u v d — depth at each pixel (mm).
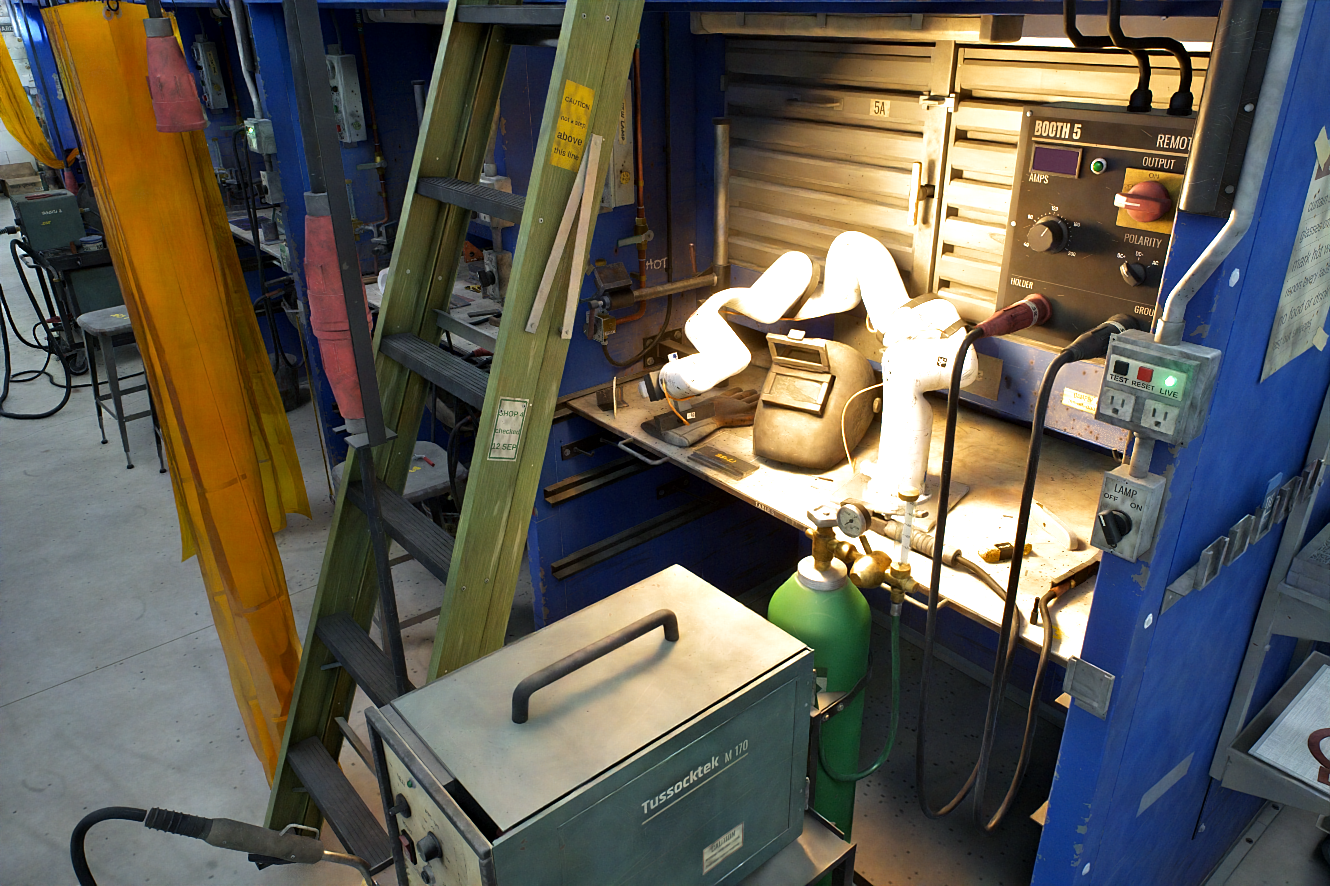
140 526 3653
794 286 1886
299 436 4367
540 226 1520
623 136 2119
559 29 1679
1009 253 1349
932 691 2723
